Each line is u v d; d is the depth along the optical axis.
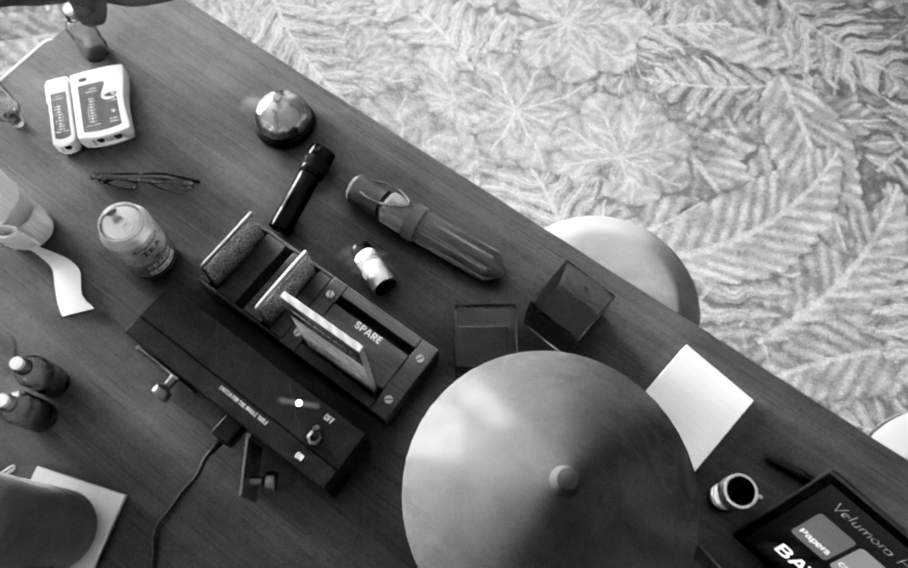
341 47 2.301
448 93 2.237
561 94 2.235
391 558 0.905
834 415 0.970
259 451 0.932
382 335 1.001
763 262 2.028
